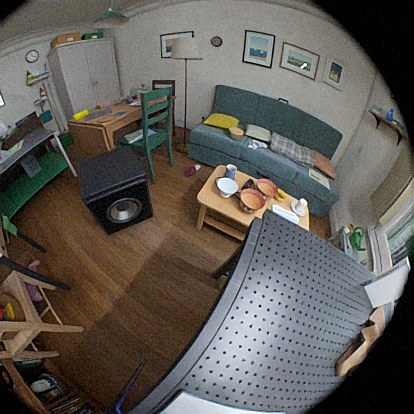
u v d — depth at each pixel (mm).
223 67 1446
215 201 934
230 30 954
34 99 1581
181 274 1023
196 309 854
